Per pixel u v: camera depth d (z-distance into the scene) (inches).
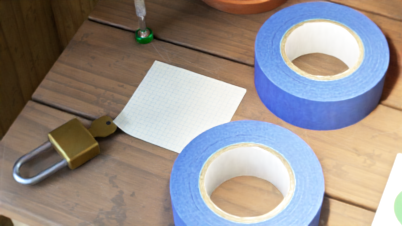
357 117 31.47
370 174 30.22
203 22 35.68
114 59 34.49
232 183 30.28
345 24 32.61
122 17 36.11
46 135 32.08
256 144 29.01
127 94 33.23
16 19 47.99
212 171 29.03
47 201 30.10
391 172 30.06
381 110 32.13
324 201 29.59
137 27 35.67
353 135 31.41
